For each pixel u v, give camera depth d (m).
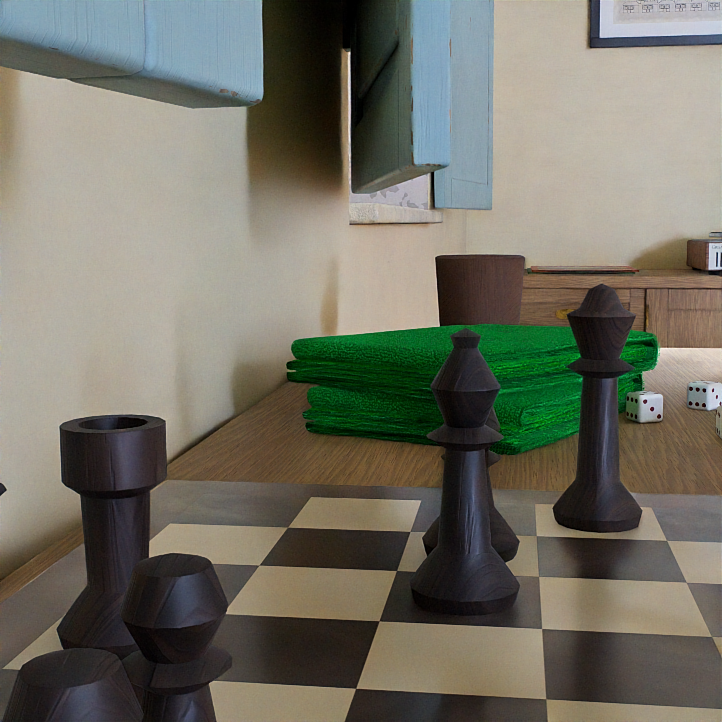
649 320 3.176
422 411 0.557
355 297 1.171
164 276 0.536
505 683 0.233
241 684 0.233
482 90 2.472
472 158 2.388
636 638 0.257
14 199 0.376
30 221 0.388
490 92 2.554
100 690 0.127
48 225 0.403
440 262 0.818
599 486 0.349
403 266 1.660
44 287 0.400
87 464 0.242
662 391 0.720
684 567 0.310
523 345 0.565
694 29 3.481
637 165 3.573
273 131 0.771
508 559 0.316
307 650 0.251
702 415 0.631
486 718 0.216
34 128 0.390
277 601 0.284
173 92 0.237
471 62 2.346
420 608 0.278
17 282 0.379
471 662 0.244
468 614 0.273
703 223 3.565
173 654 0.165
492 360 0.546
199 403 0.598
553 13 3.554
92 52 0.192
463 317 0.809
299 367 0.612
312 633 0.262
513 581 0.281
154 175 0.520
